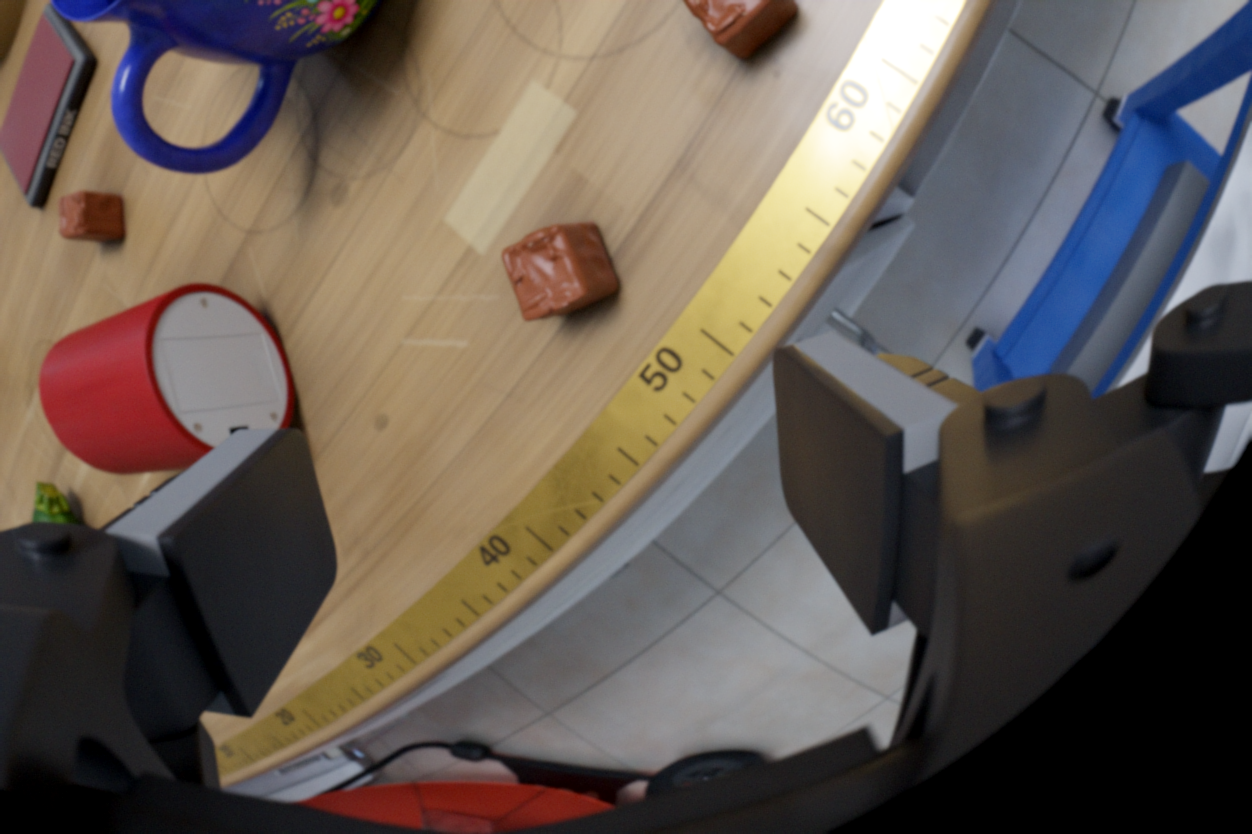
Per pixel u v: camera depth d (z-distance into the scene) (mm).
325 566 78
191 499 60
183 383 282
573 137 284
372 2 324
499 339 281
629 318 257
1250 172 228
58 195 458
